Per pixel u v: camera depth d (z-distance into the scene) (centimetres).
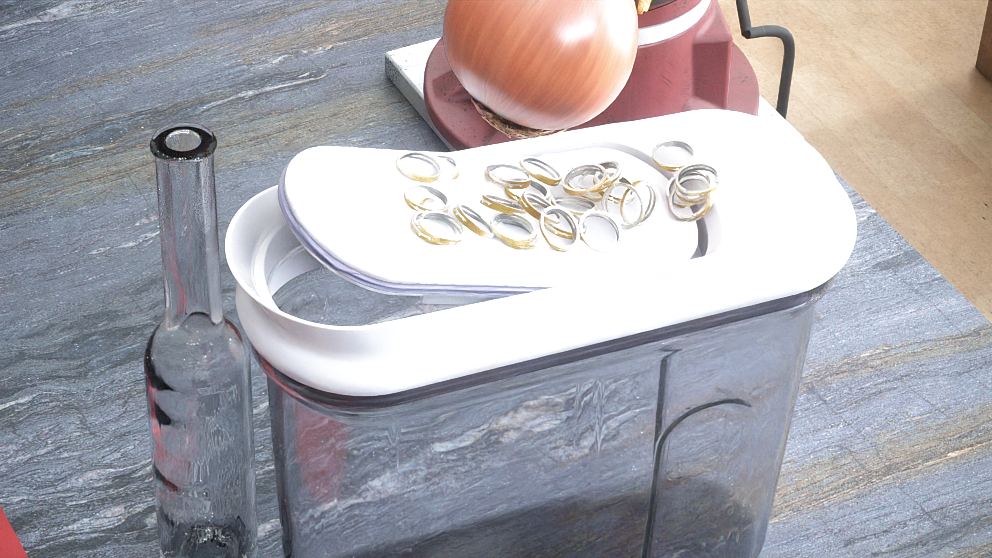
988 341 132.0
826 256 103.6
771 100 300.6
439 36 153.5
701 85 140.6
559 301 98.7
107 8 154.6
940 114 299.6
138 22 153.5
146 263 134.6
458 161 102.7
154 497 120.2
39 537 117.8
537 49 90.8
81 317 130.8
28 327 130.0
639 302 100.5
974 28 315.3
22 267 133.9
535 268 98.3
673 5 135.4
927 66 307.9
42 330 129.8
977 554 119.2
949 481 123.2
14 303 131.5
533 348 99.0
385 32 153.6
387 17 155.0
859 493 122.3
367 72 150.0
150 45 151.5
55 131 144.0
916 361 130.4
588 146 107.9
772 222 102.8
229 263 97.9
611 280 99.1
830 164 290.5
